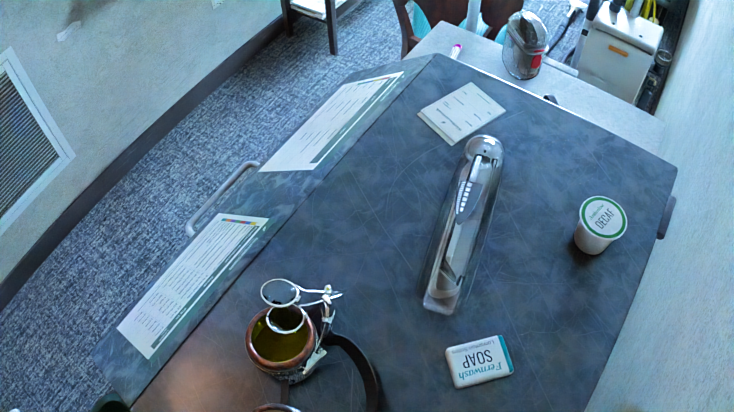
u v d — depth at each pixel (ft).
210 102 7.689
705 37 4.391
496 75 3.100
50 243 6.180
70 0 4.873
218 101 7.695
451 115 2.061
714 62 3.324
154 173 6.966
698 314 1.497
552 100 2.827
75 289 5.980
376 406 1.409
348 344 1.529
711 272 1.567
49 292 5.947
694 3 7.401
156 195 6.760
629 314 2.566
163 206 6.661
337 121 2.279
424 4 4.822
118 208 6.653
